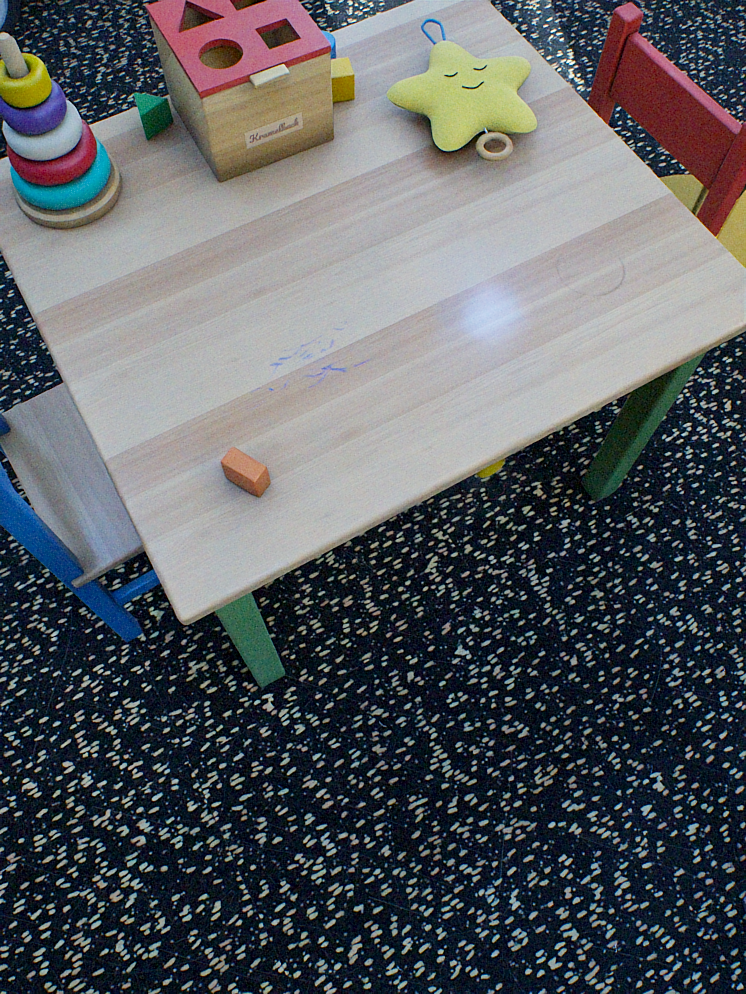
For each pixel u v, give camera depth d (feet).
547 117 3.234
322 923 3.515
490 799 3.720
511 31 3.445
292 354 2.774
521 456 4.447
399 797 3.725
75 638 4.039
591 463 4.427
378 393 2.708
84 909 3.541
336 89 3.217
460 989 3.411
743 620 4.061
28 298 2.878
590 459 4.437
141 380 2.733
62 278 2.913
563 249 2.957
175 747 3.821
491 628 4.050
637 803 3.710
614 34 3.369
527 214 3.026
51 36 5.879
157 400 2.701
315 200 3.060
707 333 2.801
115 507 3.329
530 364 2.752
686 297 2.865
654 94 3.365
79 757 3.804
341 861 3.615
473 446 2.624
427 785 3.746
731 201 3.325
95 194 2.964
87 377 2.739
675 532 4.258
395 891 3.565
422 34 3.440
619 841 3.644
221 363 2.760
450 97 3.081
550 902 3.544
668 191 3.070
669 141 3.419
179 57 2.799
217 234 2.994
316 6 6.000
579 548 4.224
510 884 3.574
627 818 3.684
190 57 2.798
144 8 6.001
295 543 2.488
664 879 3.580
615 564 4.186
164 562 2.464
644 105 3.443
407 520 4.293
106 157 2.981
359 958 3.459
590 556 4.205
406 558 4.205
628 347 2.779
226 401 2.698
